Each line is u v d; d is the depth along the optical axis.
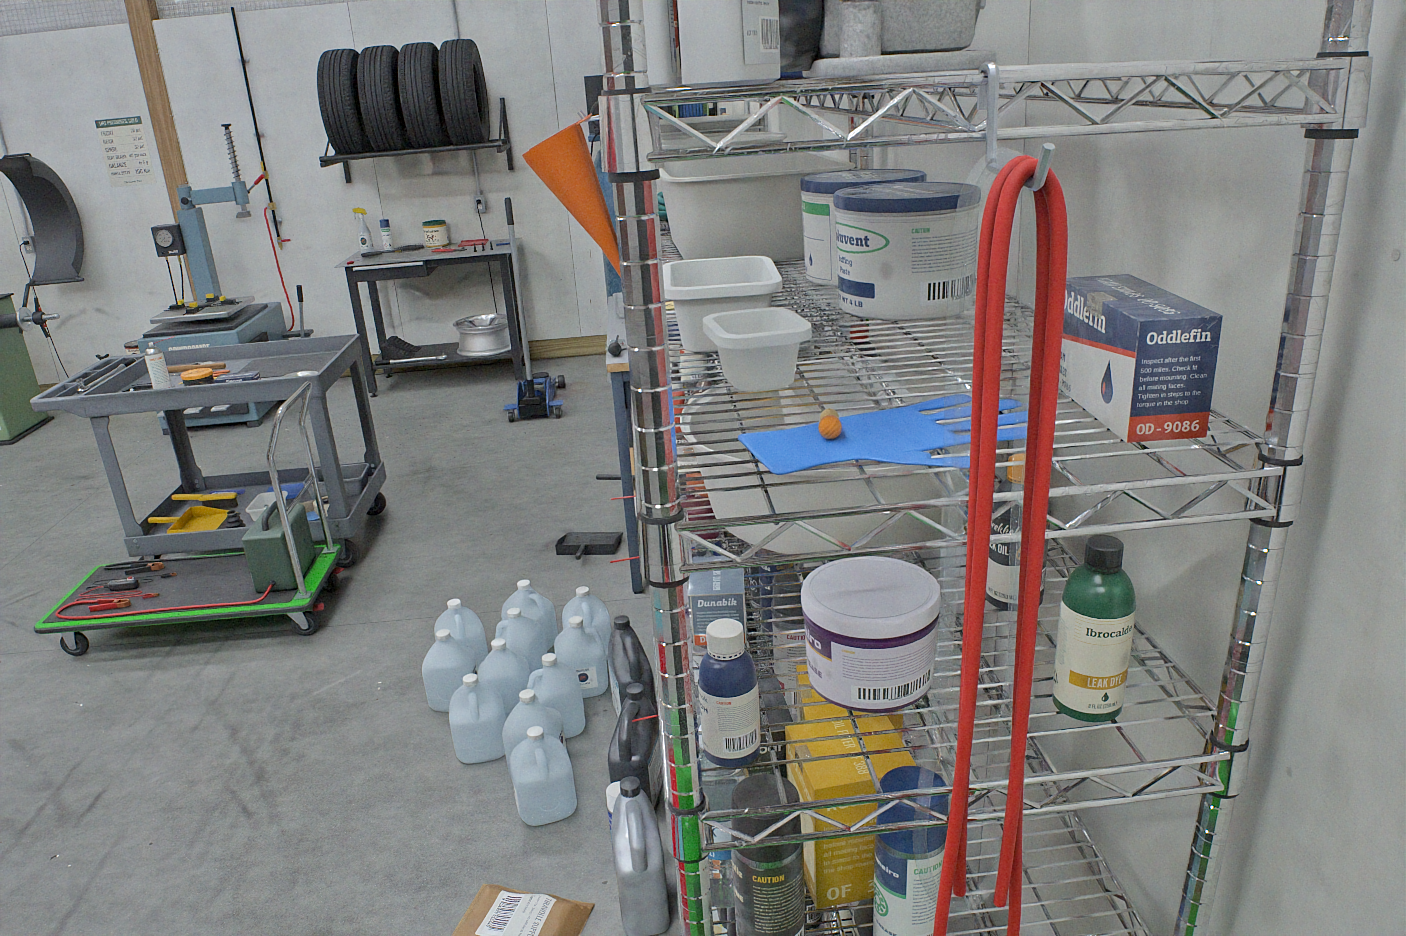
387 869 2.411
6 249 6.263
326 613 3.651
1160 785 0.946
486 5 5.970
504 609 3.256
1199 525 0.841
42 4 5.850
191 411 5.578
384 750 2.860
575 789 2.653
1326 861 0.699
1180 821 0.911
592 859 2.406
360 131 5.672
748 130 2.549
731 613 0.900
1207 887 0.779
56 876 2.433
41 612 3.788
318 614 3.648
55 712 3.131
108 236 6.291
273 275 6.476
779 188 1.377
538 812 2.496
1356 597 0.650
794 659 0.885
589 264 6.620
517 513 4.404
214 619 3.375
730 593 0.892
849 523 1.018
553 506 4.451
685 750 0.684
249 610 3.372
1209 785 0.735
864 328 1.041
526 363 5.487
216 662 3.370
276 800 2.675
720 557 0.959
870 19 0.724
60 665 3.405
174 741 2.953
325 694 3.150
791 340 0.825
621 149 0.527
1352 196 0.619
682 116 4.616
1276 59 0.584
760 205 1.385
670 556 0.621
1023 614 0.584
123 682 3.280
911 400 1.057
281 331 6.329
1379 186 0.595
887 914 0.874
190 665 3.360
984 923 1.437
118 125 6.044
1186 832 0.901
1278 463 0.638
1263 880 0.781
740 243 1.409
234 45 5.933
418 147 5.781
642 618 3.479
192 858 2.477
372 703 3.088
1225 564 0.806
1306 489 0.694
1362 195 0.610
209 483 4.424
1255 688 0.707
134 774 2.811
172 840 2.543
